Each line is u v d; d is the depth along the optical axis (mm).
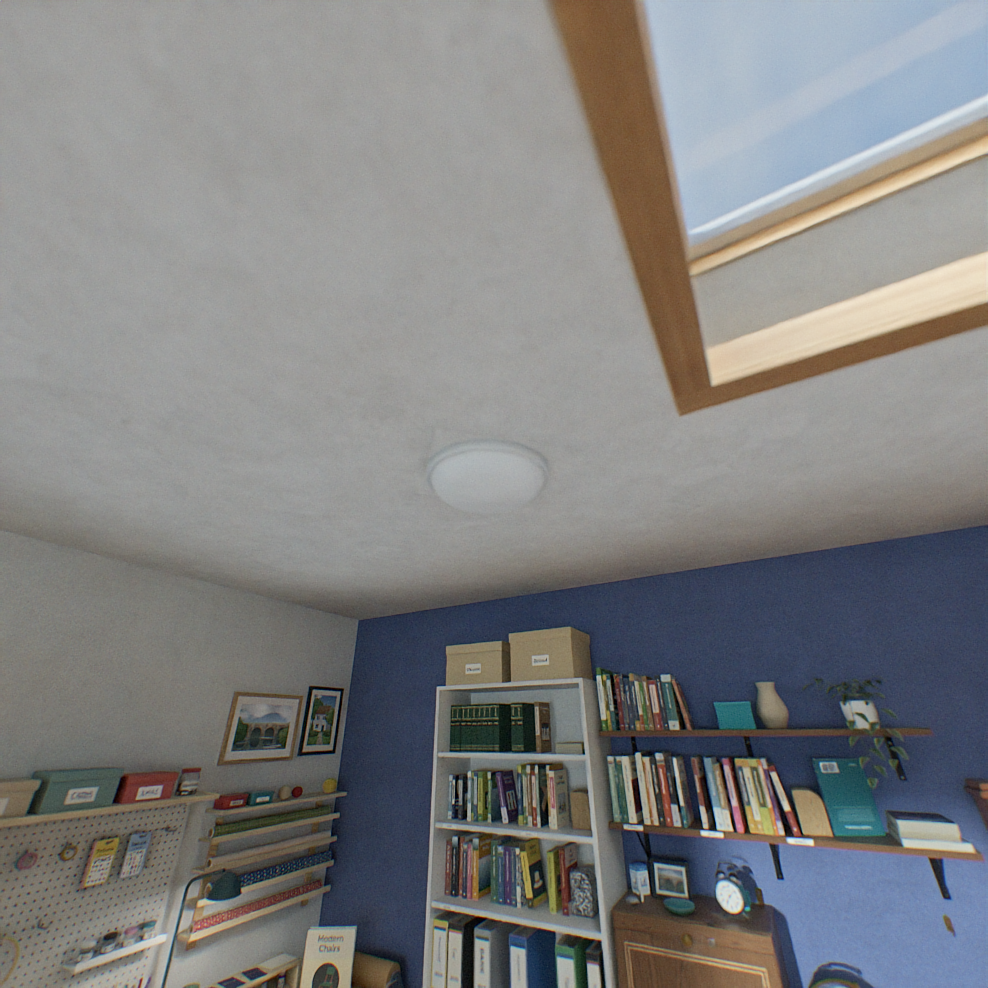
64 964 1607
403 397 1078
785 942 1612
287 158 625
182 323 876
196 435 1208
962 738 1603
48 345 923
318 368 989
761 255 1117
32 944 1558
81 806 1641
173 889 1963
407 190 664
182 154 620
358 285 805
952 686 1668
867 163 1014
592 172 645
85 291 811
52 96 562
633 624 2314
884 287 937
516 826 1971
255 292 816
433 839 2046
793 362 961
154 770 2005
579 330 901
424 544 1938
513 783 2186
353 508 1616
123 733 1941
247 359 963
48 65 536
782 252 1091
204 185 655
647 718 1944
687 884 1716
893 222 984
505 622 2677
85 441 1228
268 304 839
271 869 2250
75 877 1687
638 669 2216
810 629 1945
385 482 1448
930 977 1431
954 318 861
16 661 1712
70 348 930
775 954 1417
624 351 953
